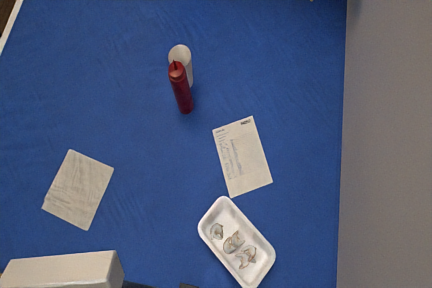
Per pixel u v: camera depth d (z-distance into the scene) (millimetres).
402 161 561
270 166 961
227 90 1043
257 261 878
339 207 917
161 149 986
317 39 1094
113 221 923
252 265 875
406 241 513
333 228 901
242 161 967
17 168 979
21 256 899
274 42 1094
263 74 1057
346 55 1052
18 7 1172
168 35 1114
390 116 637
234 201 931
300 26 1112
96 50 1103
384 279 575
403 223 530
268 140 986
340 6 1133
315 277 863
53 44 1115
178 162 972
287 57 1075
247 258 857
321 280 860
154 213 927
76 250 900
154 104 1034
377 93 725
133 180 958
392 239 563
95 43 1112
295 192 935
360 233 723
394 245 553
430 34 518
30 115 1033
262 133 994
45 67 1087
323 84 1040
